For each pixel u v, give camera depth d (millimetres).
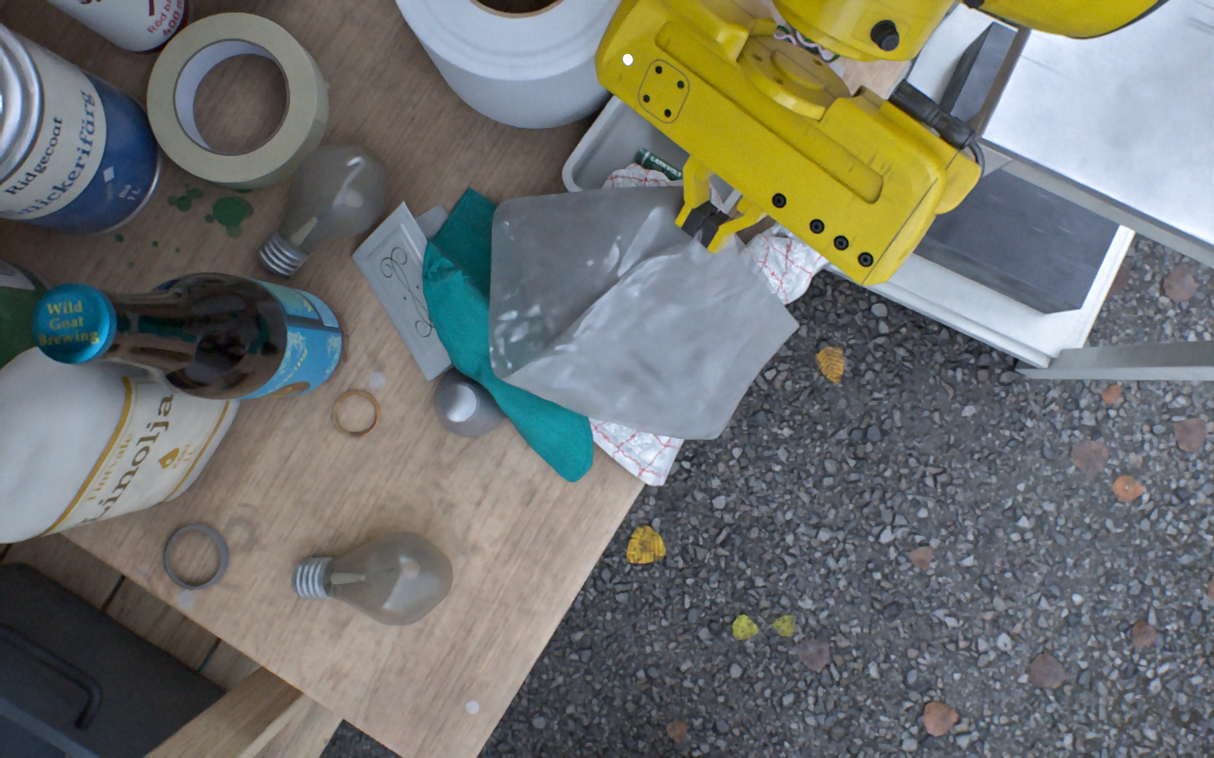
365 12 641
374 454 629
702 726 1406
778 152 466
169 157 640
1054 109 634
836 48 420
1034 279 1168
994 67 1178
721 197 627
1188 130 632
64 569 872
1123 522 1405
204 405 574
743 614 1404
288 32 641
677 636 1412
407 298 609
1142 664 1397
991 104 646
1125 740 1394
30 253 639
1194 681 1395
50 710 693
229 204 637
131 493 544
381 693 624
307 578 601
